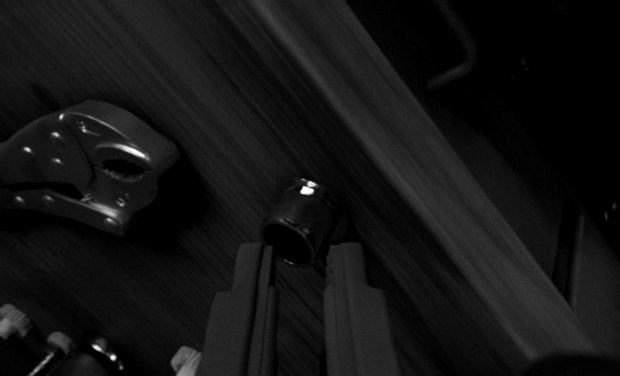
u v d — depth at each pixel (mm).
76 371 381
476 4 786
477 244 192
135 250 294
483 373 211
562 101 812
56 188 265
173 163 214
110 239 300
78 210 256
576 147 797
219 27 170
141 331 361
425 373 230
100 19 194
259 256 149
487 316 190
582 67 711
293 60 164
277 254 193
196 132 207
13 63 238
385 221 186
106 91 219
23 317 456
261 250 151
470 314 194
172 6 174
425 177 185
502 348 197
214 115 196
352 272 145
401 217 182
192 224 250
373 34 258
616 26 717
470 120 296
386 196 179
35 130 229
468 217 195
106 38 199
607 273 351
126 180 219
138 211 247
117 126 206
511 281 199
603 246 363
